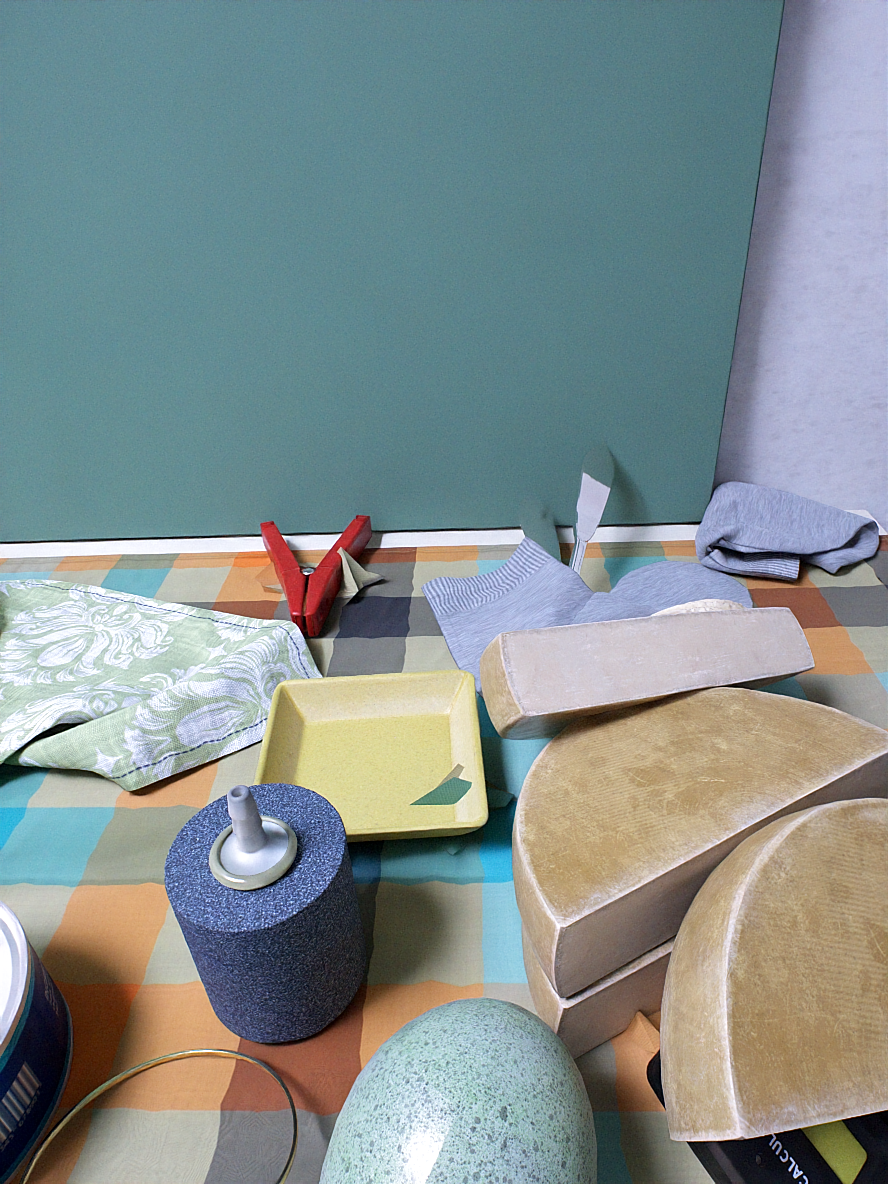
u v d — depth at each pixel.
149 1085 0.221
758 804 0.224
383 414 0.445
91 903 0.272
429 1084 0.162
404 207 0.386
